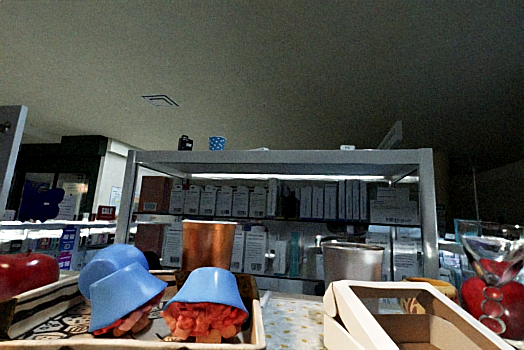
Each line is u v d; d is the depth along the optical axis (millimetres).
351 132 6667
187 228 414
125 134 7789
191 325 224
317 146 8052
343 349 235
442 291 338
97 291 245
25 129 7245
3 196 641
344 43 3379
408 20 2950
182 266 413
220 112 5802
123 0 2870
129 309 236
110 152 8316
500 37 3140
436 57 3567
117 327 238
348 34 3214
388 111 5331
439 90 4420
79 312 296
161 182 1162
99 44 3647
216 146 1159
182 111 5851
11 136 664
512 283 336
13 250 1532
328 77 4189
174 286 352
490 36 3132
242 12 2953
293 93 4772
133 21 3176
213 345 161
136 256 324
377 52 3523
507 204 9286
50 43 3679
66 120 6822
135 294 246
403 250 918
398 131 4686
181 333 224
